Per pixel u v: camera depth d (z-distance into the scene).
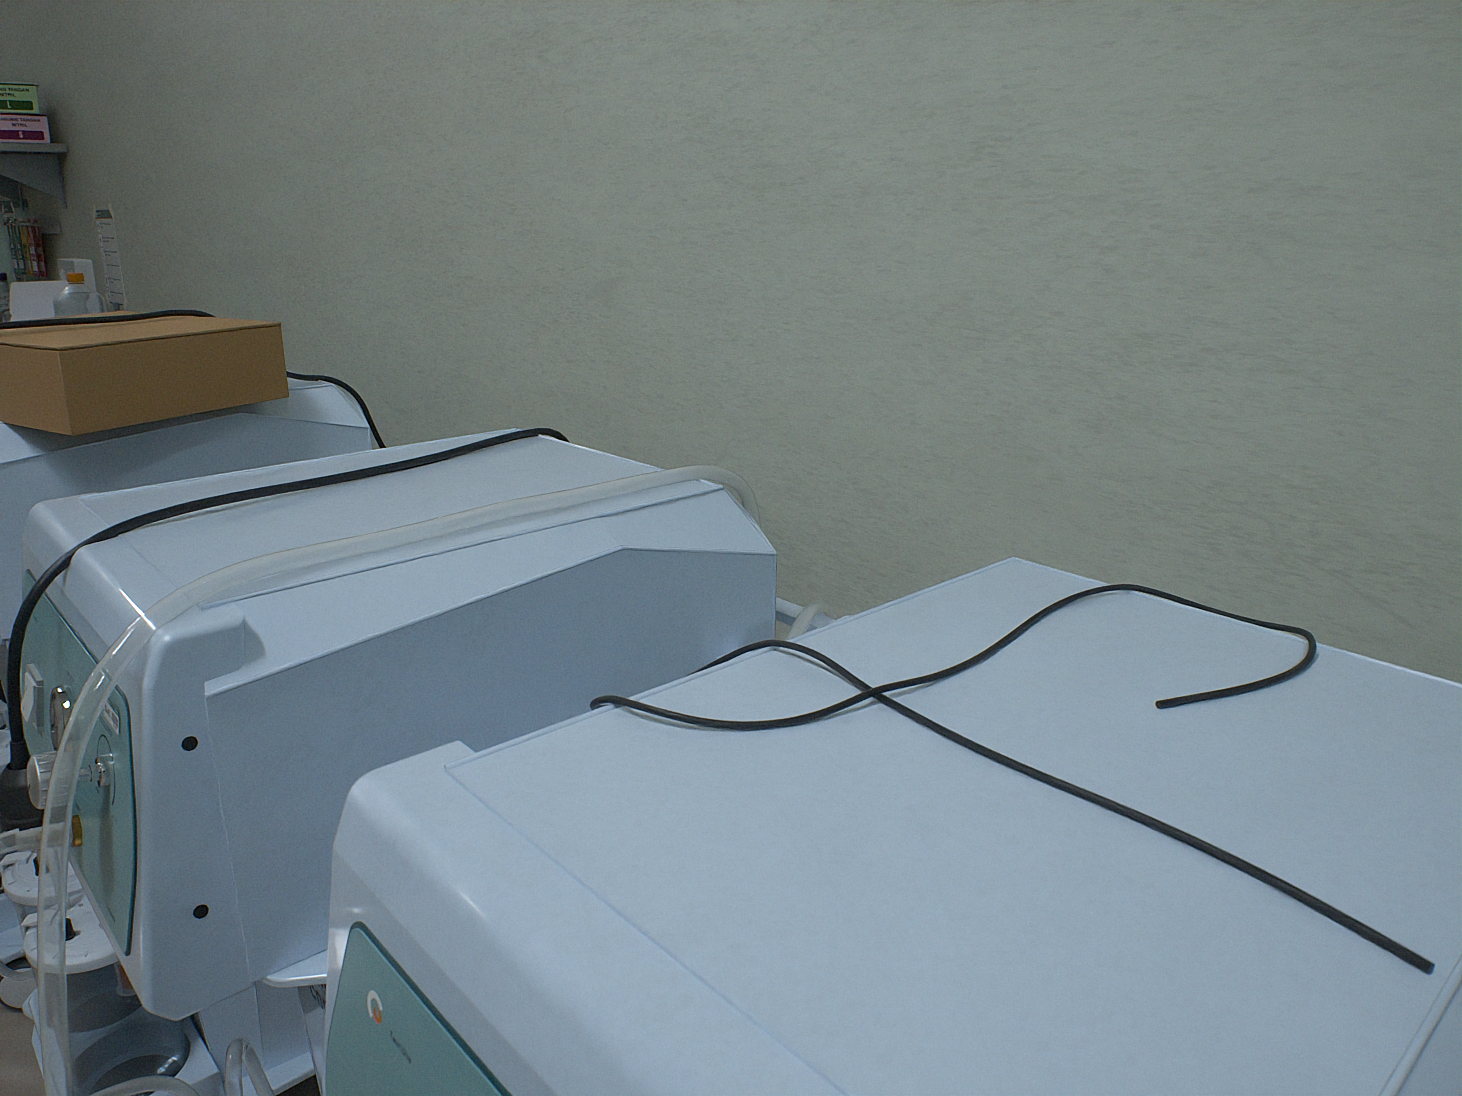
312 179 1.489
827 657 0.446
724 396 0.979
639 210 1.007
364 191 1.387
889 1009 0.256
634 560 0.669
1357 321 0.591
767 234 0.898
